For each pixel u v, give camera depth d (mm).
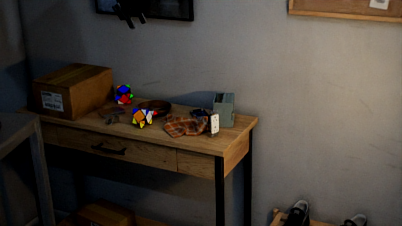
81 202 2737
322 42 1949
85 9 2365
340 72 1960
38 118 2136
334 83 1984
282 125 2141
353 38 1895
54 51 2531
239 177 2321
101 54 2415
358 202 2113
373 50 1879
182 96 2302
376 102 1940
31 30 2548
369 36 1868
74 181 2787
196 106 2289
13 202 2696
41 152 2175
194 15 2140
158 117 2178
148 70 2332
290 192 2235
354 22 1874
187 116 2180
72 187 2810
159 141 1997
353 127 2012
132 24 1942
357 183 2086
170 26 2206
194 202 2482
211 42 2149
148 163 2080
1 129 2016
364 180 2069
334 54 1946
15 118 2111
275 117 2142
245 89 2157
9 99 2570
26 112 2260
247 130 2071
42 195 2250
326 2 1880
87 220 2473
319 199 2186
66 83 2153
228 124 2066
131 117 2184
